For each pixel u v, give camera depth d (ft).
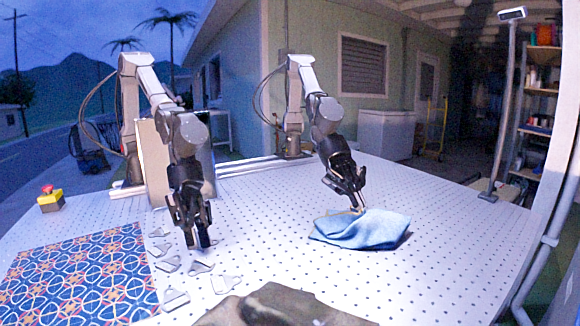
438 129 17.504
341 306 1.063
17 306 0.779
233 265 1.369
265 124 10.160
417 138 13.768
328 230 1.608
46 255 1.235
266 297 1.014
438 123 17.265
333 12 10.077
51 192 1.882
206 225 1.499
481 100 21.242
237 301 1.036
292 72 2.649
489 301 0.940
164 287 1.151
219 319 0.937
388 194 2.333
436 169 11.116
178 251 1.471
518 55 14.233
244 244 1.578
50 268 1.125
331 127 1.693
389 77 13.061
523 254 1.221
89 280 1.105
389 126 10.997
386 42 12.145
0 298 0.777
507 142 12.393
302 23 9.555
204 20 11.806
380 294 1.116
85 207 2.002
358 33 11.110
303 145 10.012
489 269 1.161
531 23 8.103
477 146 16.929
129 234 1.614
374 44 11.877
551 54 4.239
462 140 19.268
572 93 1.747
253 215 1.966
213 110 14.369
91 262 1.257
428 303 1.014
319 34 10.107
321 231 1.638
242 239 1.635
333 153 1.703
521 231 1.483
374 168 3.122
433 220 1.786
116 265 1.268
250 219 1.903
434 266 1.271
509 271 1.106
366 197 2.265
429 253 1.395
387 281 1.202
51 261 1.189
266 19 8.727
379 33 11.773
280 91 10.082
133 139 2.231
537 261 2.390
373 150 11.550
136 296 1.057
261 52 9.156
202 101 24.351
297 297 1.072
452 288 1.080
